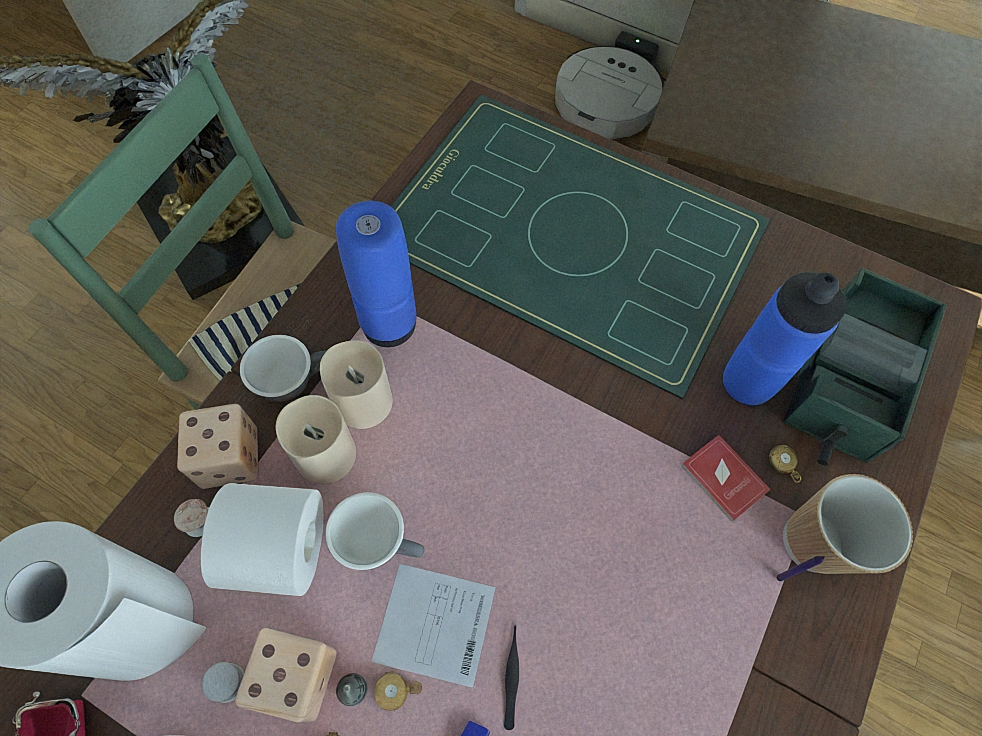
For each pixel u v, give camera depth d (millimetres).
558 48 2289
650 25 2159
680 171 1099
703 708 757
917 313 924
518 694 758
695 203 1067
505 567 818
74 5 1969
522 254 1017
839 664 783
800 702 765
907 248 1761
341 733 737
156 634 683
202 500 847
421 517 842
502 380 926
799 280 757
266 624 784
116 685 752
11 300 1815
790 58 1651
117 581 618
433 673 765
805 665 782
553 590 808
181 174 1758
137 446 1648
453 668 767
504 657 774
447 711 749
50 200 1961
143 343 1122
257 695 685
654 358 946
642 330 965
